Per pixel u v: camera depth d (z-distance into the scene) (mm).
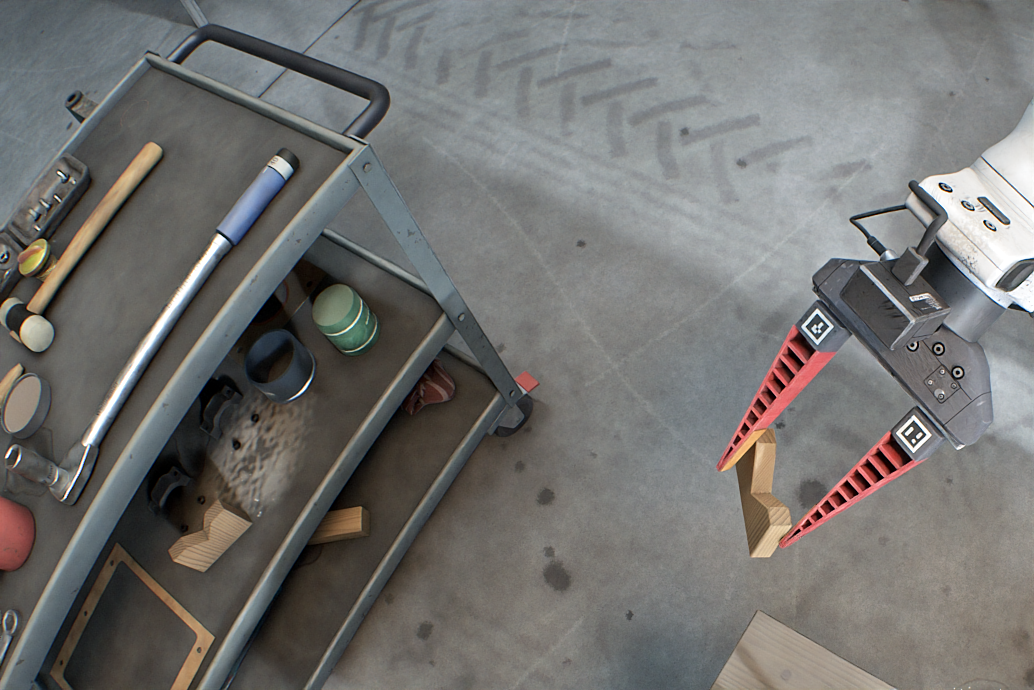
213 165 770
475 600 1451
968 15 1941
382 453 1330
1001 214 389
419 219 1695
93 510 629
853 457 1553
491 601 1451
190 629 953
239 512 977
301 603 1248
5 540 587
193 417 1045
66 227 748
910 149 1781
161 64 811
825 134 1786
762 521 551
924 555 1501
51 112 1857
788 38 1884
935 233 376
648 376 1590
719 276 1661
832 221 1711
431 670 1409
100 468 657
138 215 750
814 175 1748
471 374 1377
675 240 1686
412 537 1302
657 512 1510
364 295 1109
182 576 975
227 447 1033
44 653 617
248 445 1035
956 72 1868
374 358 1078
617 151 1757
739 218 1706
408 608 1441
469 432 1327
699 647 1440
